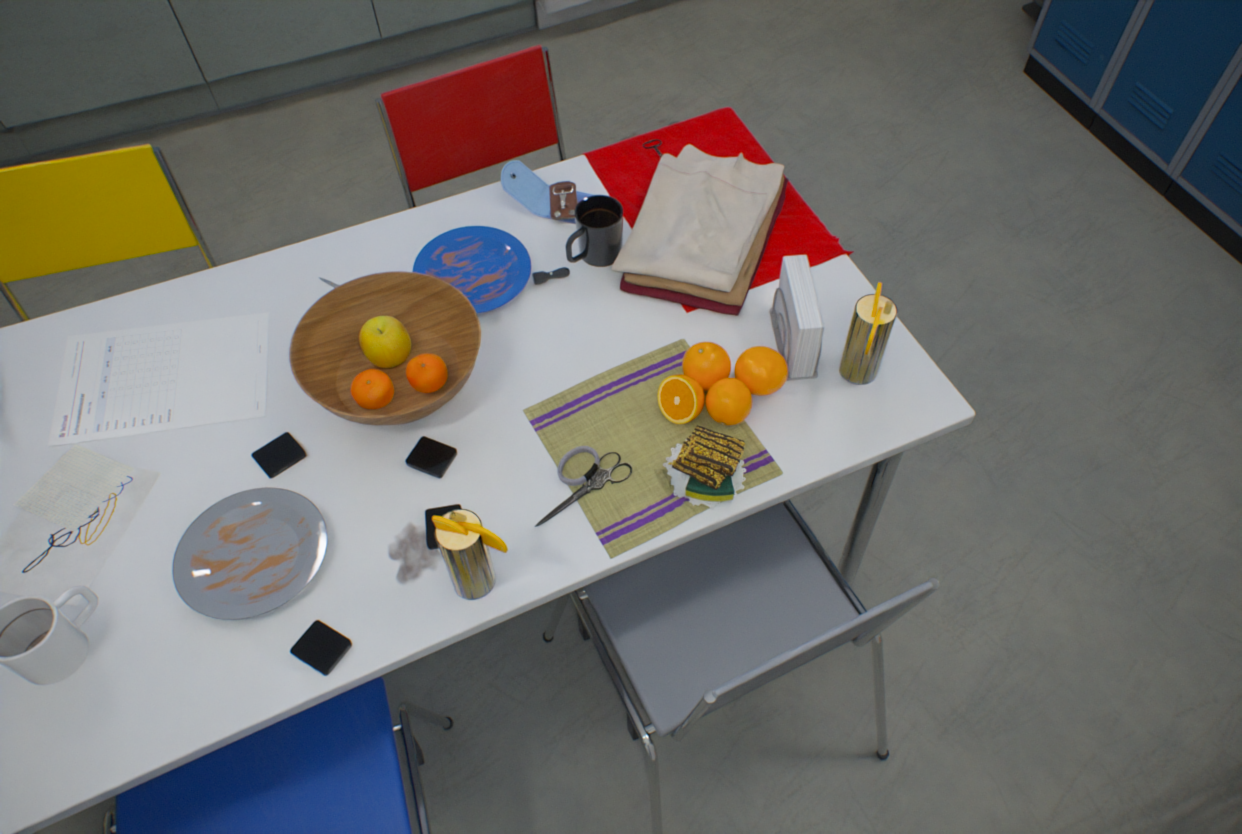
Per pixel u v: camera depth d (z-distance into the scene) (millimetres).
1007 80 3154
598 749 2021
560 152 2172
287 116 3103
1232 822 1954
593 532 1463
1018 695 2079
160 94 2997
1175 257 2737
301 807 1545
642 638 1681
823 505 2324
